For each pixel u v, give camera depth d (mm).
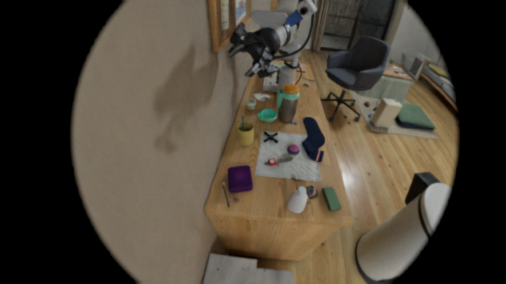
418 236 589
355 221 1218
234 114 879
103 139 173
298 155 727
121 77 189
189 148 408
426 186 689
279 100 814
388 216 1243
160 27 246
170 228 338
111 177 187
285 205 564
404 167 1619
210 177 589
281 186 616
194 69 389
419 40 3748
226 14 517
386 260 765
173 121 326
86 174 149
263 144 763
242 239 749
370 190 1418
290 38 508
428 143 1915
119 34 171
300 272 970
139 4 189
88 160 152
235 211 540
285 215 539
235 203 560
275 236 671
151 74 245
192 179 440
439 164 1661
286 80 920
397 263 699
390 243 751
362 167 1601
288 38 499
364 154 1728
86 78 139
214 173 632
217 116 602
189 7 320
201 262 543
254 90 1118
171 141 325
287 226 578
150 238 269
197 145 454
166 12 252
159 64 261
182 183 385
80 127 140
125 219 211
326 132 848
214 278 559
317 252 1059
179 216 378
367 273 920
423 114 2191
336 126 2041
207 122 511
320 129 854
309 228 577
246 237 718
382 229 864
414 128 2115
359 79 1662
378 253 826
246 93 1084
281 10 520
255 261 613
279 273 775
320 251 1064
